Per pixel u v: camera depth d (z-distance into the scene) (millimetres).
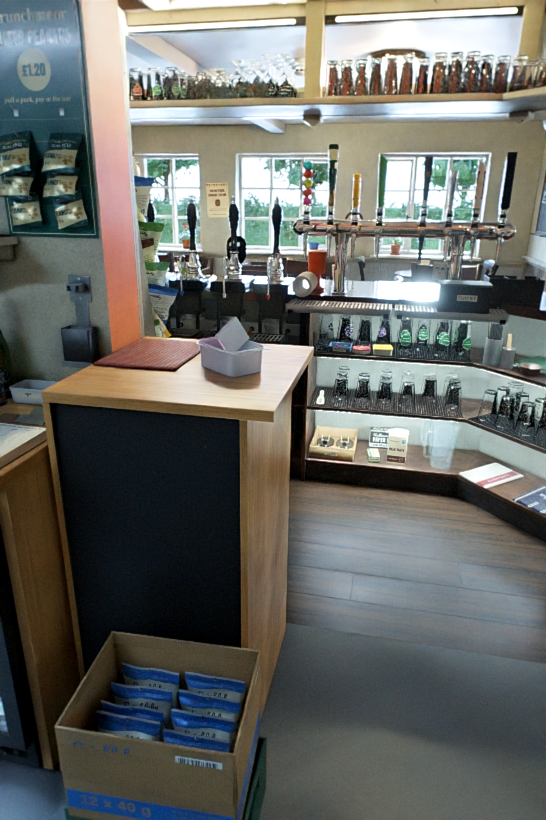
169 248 7678
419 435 3385
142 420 1303
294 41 3358
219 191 7293
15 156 1501
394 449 3110
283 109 2699
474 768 1604
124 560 1456
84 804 1258
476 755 1642
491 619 2183
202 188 7326
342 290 2779
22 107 1501
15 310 1715
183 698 1371
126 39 2986
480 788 1549
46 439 1424
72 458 1381
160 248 7659
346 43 3386
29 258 1647
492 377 3168
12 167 1497
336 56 3688
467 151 6555
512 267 6872
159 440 1312
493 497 2900
